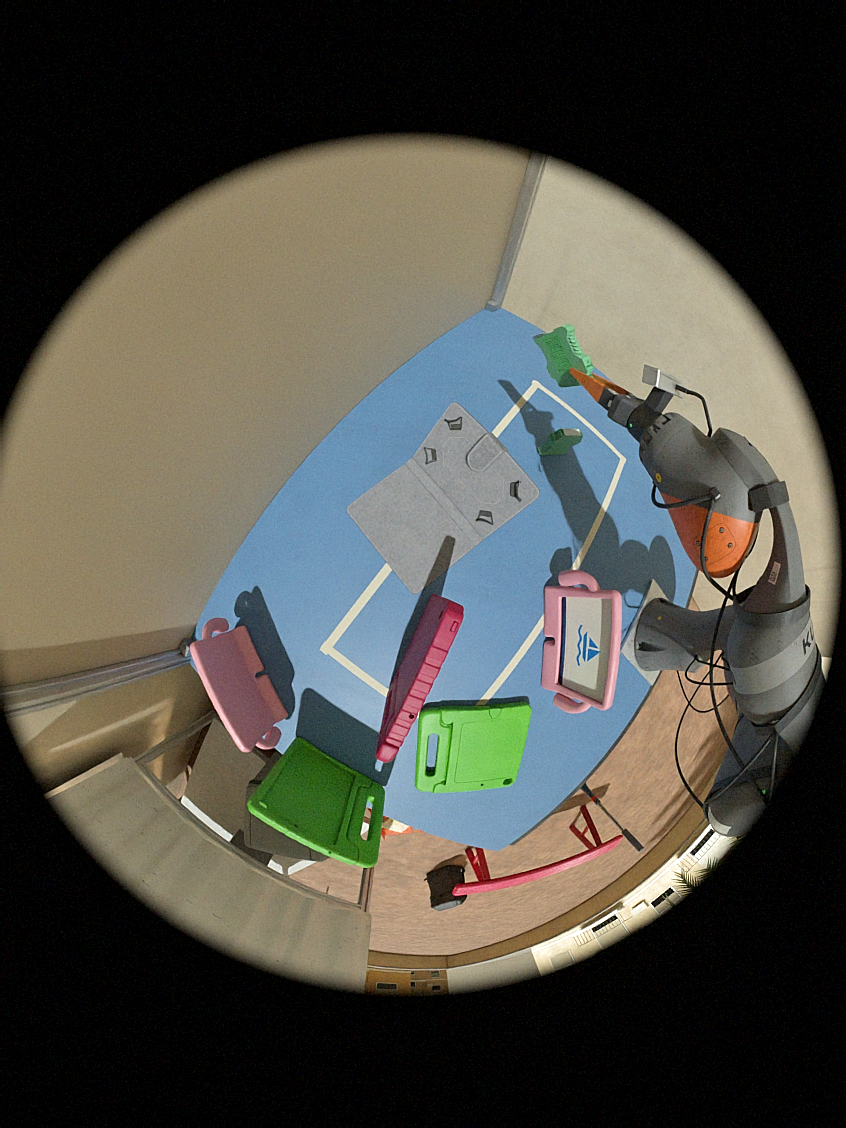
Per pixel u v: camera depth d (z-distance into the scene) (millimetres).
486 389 615
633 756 1225
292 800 338
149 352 121
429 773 521
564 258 367
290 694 549
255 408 354
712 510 126
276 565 574
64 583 137
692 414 538
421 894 1088
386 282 315
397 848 1175
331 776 471
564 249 323
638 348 527
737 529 105
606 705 348
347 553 577
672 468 173
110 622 259
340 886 1092
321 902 349
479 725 519
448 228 225
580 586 572
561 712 546
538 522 584
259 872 369
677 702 1256
